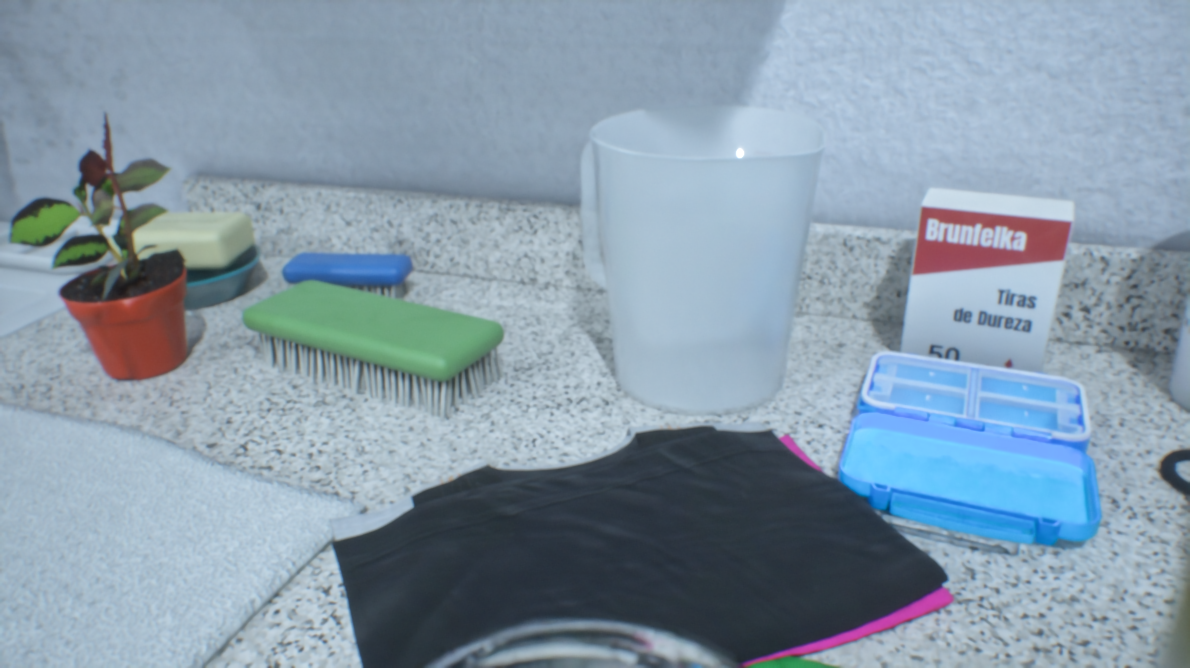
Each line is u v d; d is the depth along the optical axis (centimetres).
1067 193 51.9
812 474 40.1
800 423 46.3
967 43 50.3
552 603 32.8
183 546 37.8
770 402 48.3
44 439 46.1
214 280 60.9
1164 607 33.5
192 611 34.2
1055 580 35.0
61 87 74.6
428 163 65.6
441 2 60.0
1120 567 35.6
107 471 43.2
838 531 36.2
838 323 57.3
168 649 32.4
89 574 36.5
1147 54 47.6
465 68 61.4
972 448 42.2
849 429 45.6
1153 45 47.4
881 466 41.0
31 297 67.4
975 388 45.5
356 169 68.0
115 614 34.2
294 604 35.1
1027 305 47.0
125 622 33.8
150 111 72.4
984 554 36.5
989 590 34.6
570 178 62.3
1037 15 48.6
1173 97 48.1
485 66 60.8
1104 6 47.4
